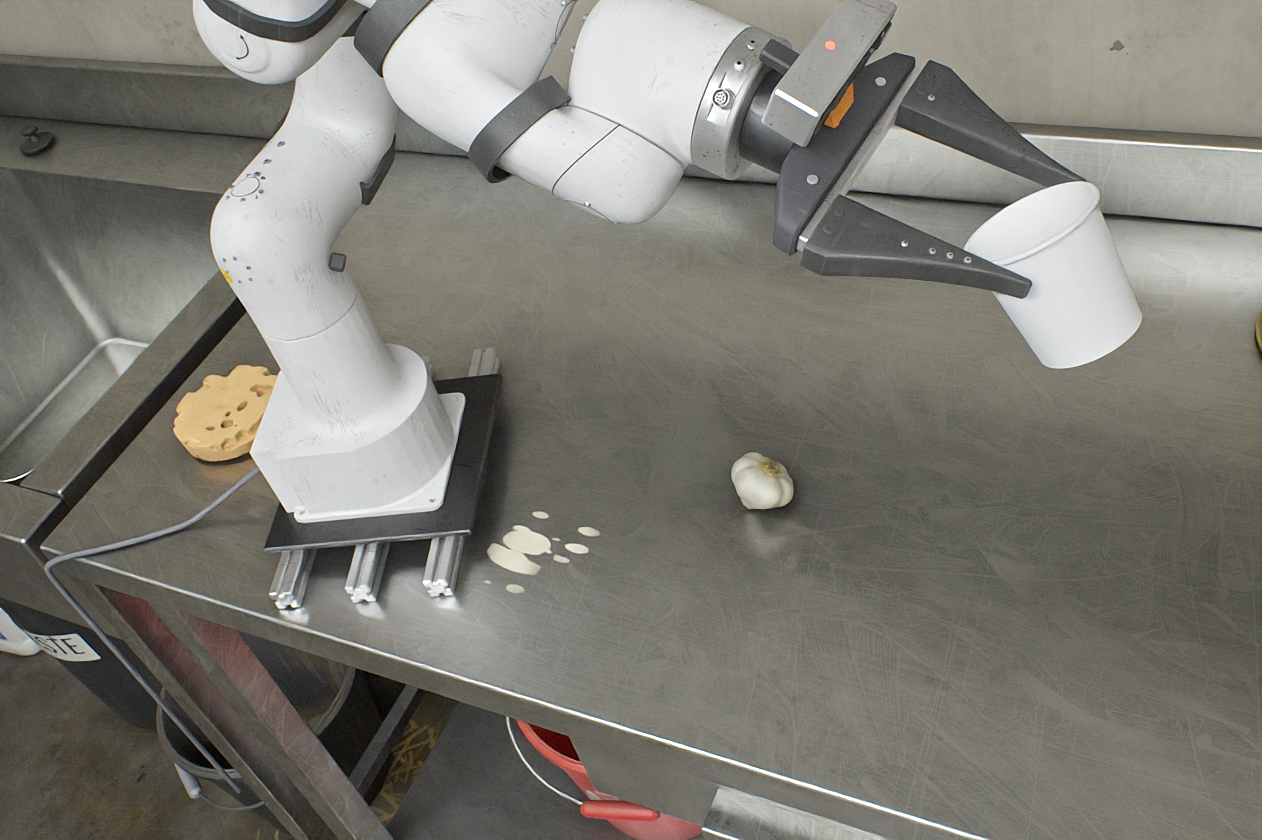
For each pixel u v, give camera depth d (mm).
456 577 1007
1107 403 985
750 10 1164
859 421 1030
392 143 972
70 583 1378
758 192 1273
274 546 1042
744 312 1153
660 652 918
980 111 665
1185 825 750
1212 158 1051
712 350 1127
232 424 1178
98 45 1617
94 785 2072
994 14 1064
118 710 2088
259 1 717
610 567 982
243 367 1223
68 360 1833
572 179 665
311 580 1043
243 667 1319
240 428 1161
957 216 1179
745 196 1274
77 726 2167
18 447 1751
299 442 1010
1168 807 759
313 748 1443
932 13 1088
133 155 1625
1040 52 1071
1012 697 831
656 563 975
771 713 863
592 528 1014
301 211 897
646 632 932
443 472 1051
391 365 1015
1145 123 1076
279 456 1004
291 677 2005
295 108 948
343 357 962
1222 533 882
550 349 1178
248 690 1331
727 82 643
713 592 944
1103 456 950
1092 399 991
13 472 1715
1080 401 992
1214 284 1047
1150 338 1021
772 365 1097
